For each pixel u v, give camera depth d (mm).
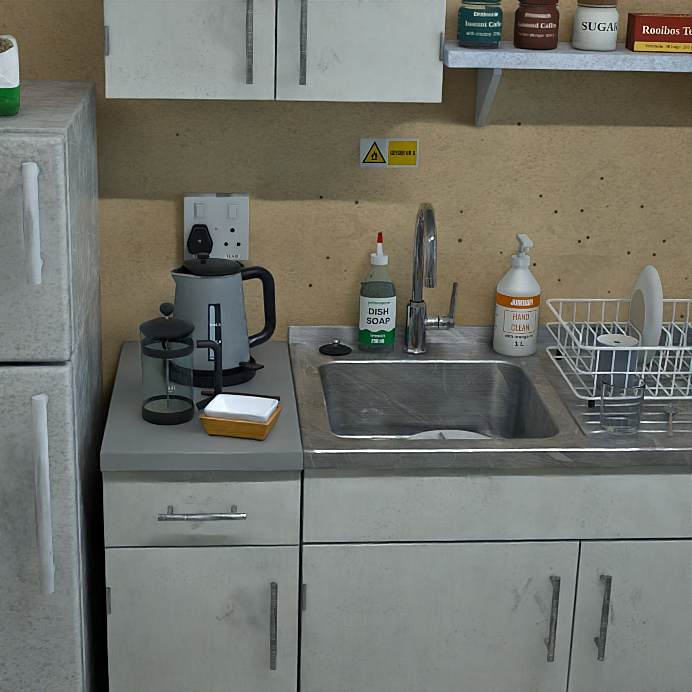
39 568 2407
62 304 2269
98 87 2840
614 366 2699
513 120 2928
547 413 2683
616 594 2617
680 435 2596
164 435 2512
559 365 2943
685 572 2615
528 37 2721
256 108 2878
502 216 2989
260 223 2953
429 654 2625
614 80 2918
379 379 2936
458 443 2515
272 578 2551
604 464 2516
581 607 2620
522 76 2901
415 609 2594
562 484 2539
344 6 2515
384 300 2934
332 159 2923
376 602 2583
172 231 2943
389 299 2937
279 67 2540
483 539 2560
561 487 2541
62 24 2796
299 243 2973
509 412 2957
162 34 2505
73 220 2349
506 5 2854
